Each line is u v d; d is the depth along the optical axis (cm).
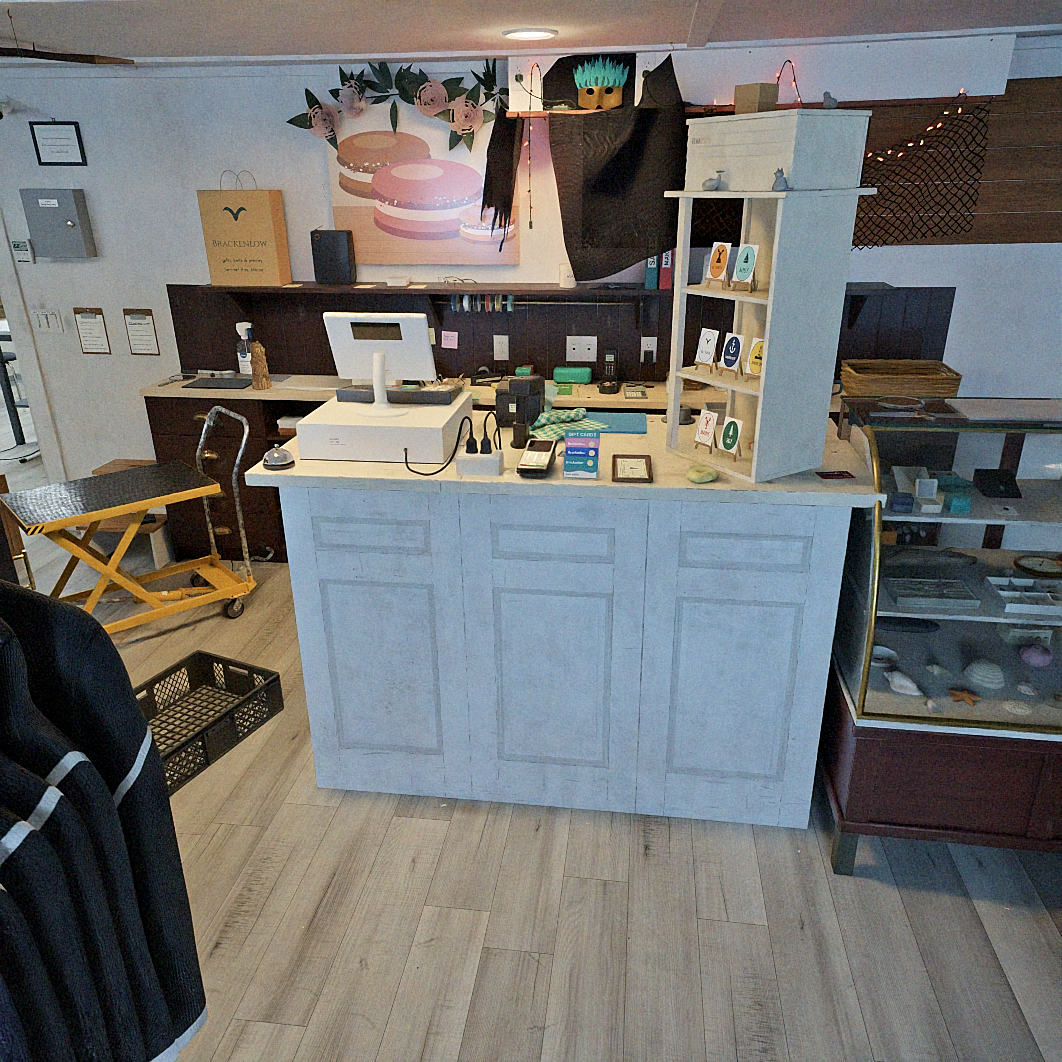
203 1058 191.5
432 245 390.7
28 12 258.6
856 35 314.3
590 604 235.4
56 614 110.5
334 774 270.6
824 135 189.6
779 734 243.7
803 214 193.9
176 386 404.0
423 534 234.8
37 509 328.9
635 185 341.2
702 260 380.6
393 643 248.9
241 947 217.9
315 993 205.4
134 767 117.9
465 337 407.5
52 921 96.5
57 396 449.2
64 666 112.4
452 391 252.5
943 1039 193.9
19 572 427.5
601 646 240.4
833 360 215.6
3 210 415.3
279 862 244.2
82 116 393.6
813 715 239.1
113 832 109.0
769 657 234.1
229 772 281.3
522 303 385.3
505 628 242.3
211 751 285.4
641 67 332.1
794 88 328.6
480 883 235.7
